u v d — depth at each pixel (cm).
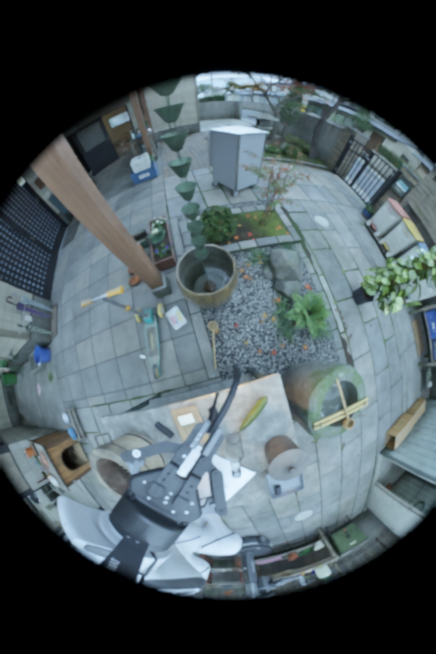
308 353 130.2
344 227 150.1
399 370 130.1
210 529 23.0
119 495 29.9
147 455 12.0
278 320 130.0
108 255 137.4
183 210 48.0
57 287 131.9
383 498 72.2
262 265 138.3
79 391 119.0
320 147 146.0
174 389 124.0
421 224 76.6
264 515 106.8
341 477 113.8
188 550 13.8
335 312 134.9
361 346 131.9
